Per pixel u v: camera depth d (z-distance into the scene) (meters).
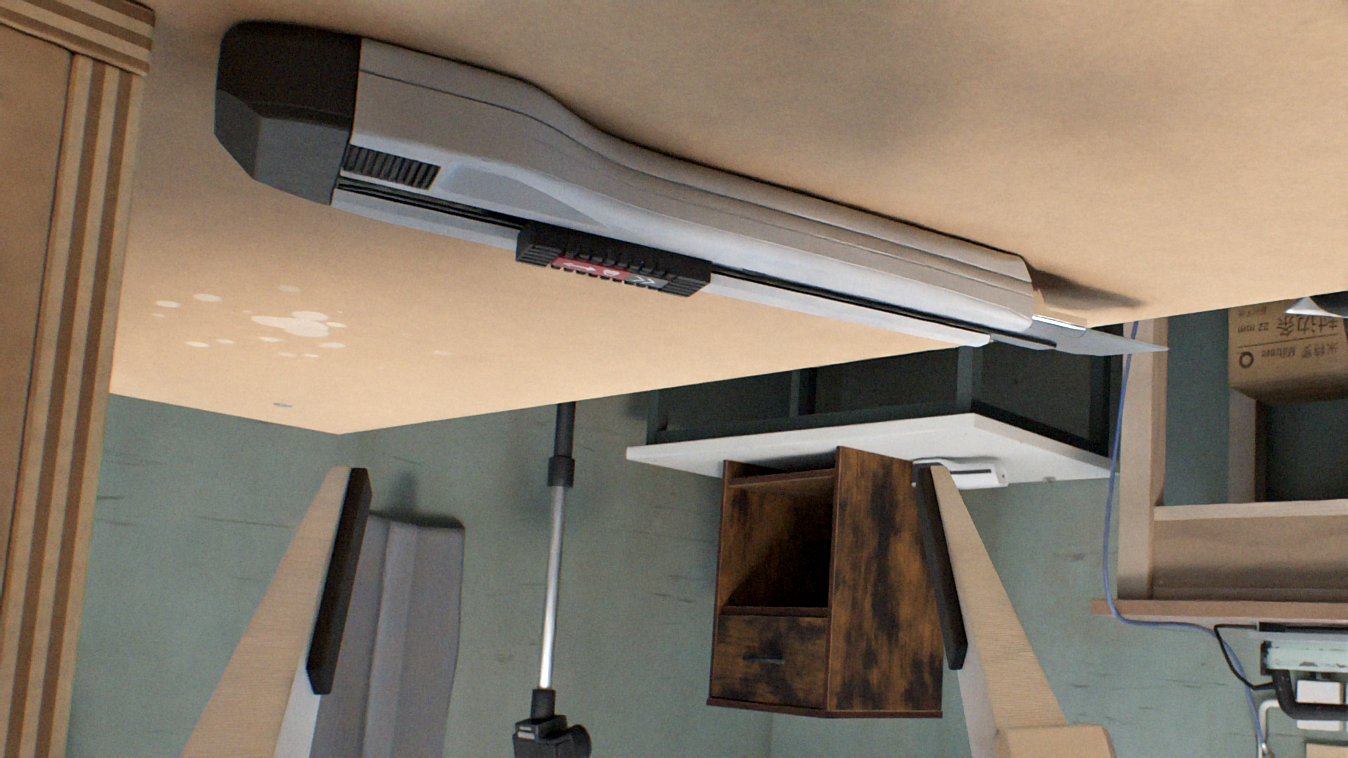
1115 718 2.695
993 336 0.265
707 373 0.374
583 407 2.867
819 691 2.398
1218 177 0.205
